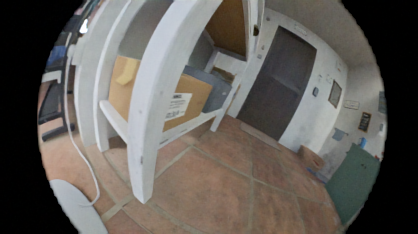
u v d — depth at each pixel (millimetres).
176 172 399
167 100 143
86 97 180
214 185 417
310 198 458
